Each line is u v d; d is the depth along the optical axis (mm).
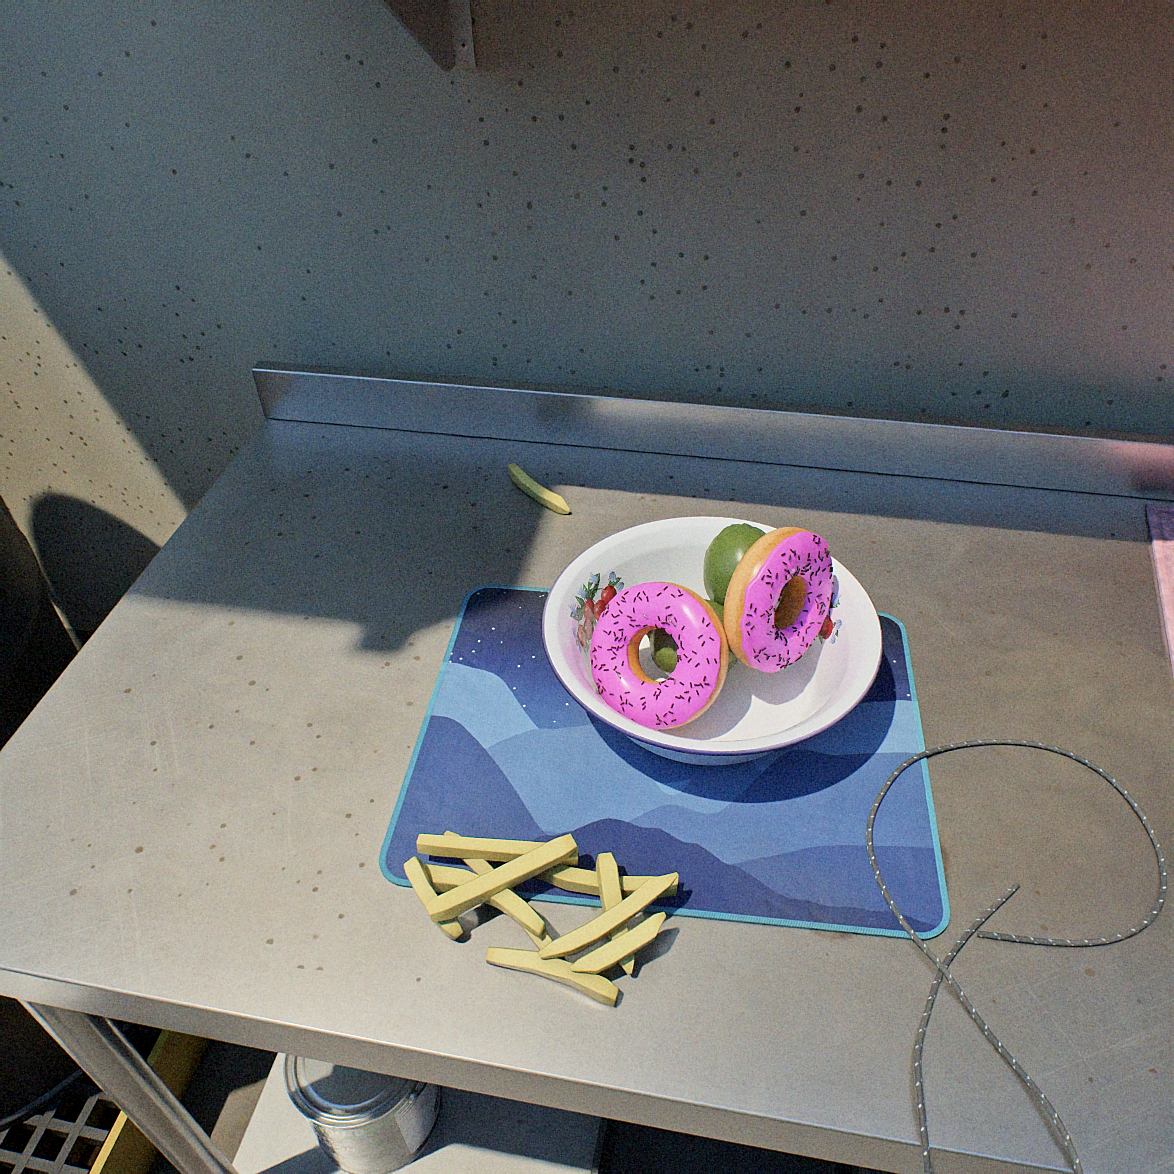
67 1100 1228
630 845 631
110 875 625
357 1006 558
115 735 711
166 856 634
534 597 809
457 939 588
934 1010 549
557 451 971
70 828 652
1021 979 561
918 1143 499
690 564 776
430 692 736
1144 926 580
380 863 625
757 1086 521
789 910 594
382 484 936
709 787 664
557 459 961
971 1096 514
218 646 778
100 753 699
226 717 722
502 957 566
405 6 701
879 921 588
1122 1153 492
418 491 927
